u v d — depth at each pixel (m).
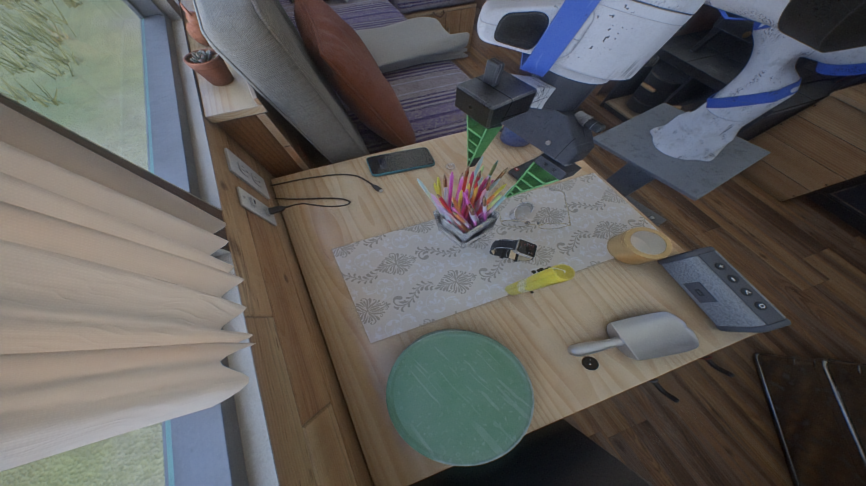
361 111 0.631
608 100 1.557
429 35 1.083
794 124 1.113
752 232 1.184
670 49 1.207
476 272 0.503
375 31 1.081
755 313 0.398
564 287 0.491
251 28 0.362
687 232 1.188
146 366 0.155
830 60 0.469
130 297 0.153
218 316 0.215
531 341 0.447
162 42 0.519
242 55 0.385
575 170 0.264
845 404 0.721
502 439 0.321
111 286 0.141
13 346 0.102
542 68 0.191
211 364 0.204
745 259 1.123
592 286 0.491
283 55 0.405
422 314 0.467
